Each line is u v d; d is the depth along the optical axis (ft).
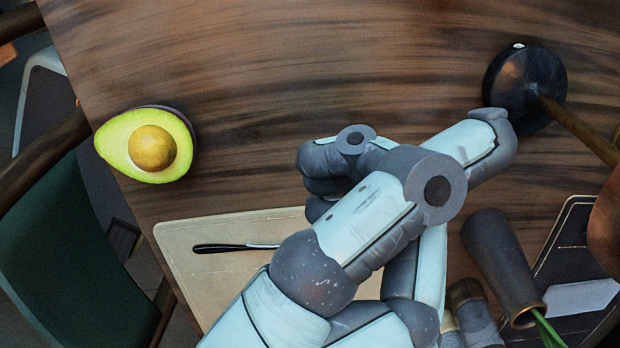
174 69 0.781
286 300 0.251
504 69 0.625
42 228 1.081
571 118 0.519
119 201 3.084
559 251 1.100
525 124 0.716
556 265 1.161
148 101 0.853
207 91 0.828
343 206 0.249
